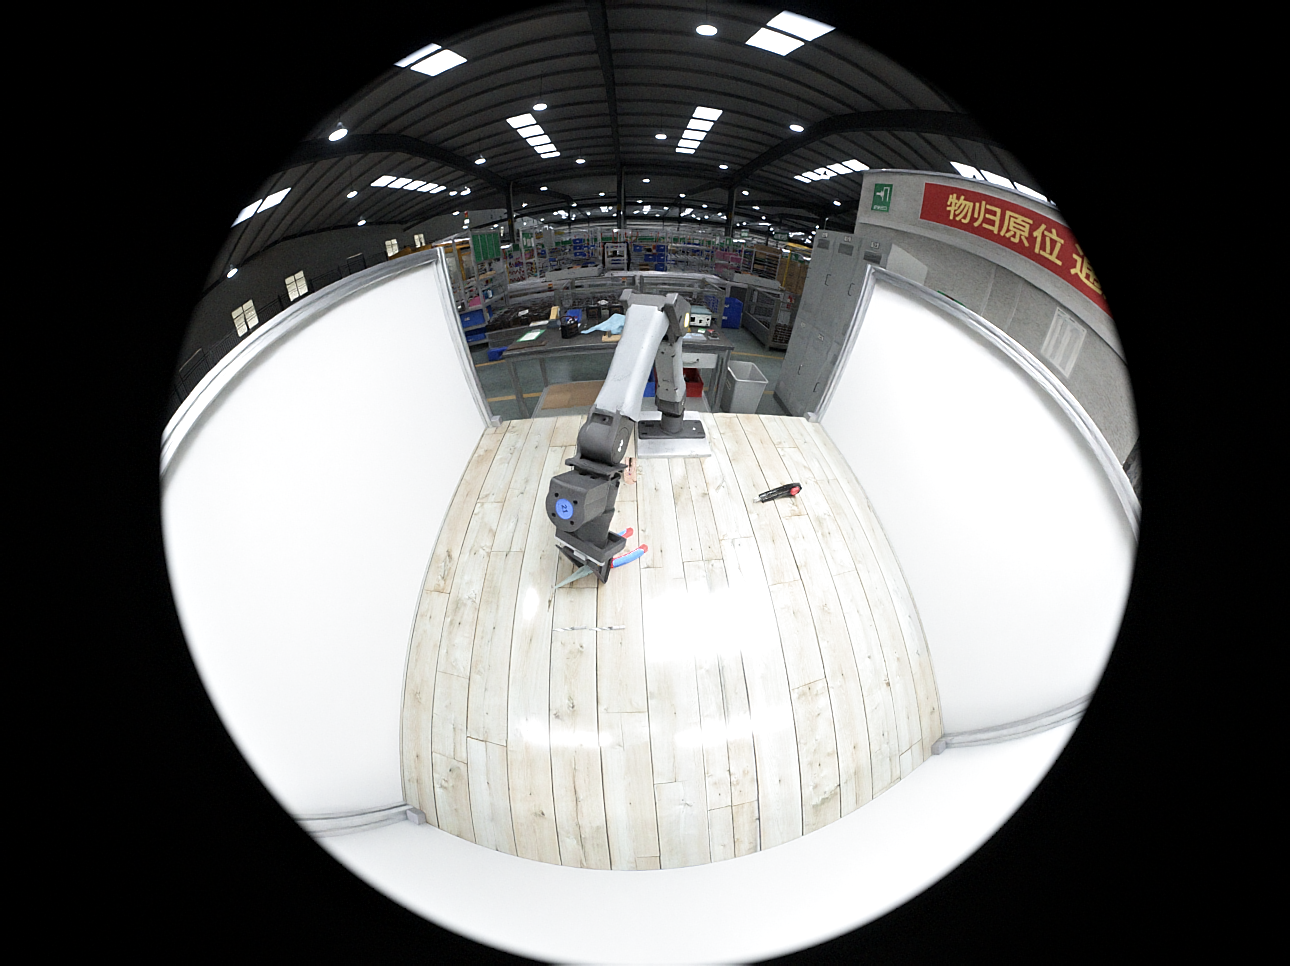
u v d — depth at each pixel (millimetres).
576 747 299
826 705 329
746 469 706
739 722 331
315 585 180
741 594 489
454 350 579
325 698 116
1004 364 180
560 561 525
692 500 635
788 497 647
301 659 106
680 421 722
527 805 207
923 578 423
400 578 390
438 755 229
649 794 247
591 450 375
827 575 507
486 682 352
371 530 329
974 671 199
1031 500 154
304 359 151
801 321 1956
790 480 686
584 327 1770
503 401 2542
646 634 439
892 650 373
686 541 565
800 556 540
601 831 189
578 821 200
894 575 490
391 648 311
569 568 516
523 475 671
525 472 678
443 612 424
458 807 163
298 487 170
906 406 480
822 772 238
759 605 473
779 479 687
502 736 290
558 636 427
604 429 368
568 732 315
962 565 314
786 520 602
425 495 505
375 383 325
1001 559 214
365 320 258
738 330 4189
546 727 316
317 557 195
